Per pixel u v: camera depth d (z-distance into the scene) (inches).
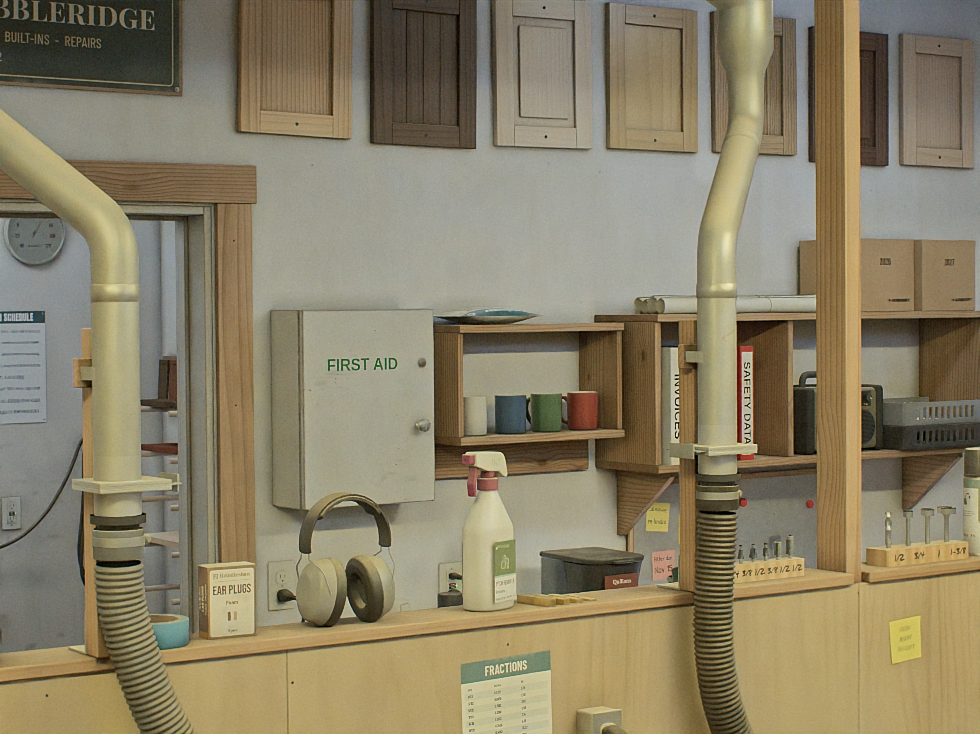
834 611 144.12
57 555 297.27
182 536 193.47
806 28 231.26
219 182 189.33
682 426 136.53
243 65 190.59
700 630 134.28
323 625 122.57
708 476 133.40
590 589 200.28
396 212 201.16
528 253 210.16
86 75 182.42
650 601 134.35
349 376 191.53
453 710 126.16
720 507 133.40
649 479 212.57
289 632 120.86
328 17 196.05
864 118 235.66
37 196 111.10
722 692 134.34
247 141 191.81
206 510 190.31
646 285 218.91
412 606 203.01
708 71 223.25
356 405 192.01
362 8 198.56
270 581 193.74
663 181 219.97
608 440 213.45
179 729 111.61
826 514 146.87
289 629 121.98
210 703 116.79
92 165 182.23
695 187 222.50
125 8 184.41
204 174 188.45
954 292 231.86
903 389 240.92
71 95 181.86
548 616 129.71
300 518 195.72
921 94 241.27
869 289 224.29
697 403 135.68
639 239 218.27
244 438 191.40
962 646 151.54
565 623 130.87
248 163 191.91
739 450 133.32
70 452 298.14
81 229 109.92
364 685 122.53
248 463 191.68
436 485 204.35
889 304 226.05
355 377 191.90
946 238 244.56
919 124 241.17
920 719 149.19
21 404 293.64
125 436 109.62
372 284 199.76
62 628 297.89
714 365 133.27
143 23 185.43
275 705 119.16
